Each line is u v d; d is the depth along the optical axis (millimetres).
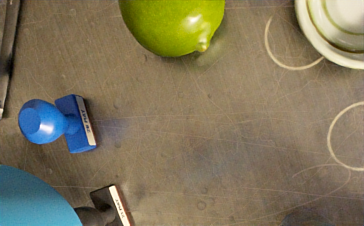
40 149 297
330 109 230
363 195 237
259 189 256
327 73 225
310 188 246
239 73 239
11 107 294
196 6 190
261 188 255
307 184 246
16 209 51
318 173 242
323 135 235
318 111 232
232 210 265
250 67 237
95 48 262
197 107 253
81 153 287
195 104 253
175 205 276
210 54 241
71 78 273
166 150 267
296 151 242
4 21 276
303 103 233
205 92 249
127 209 289
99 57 263
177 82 252
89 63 266
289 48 227
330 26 209
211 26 203
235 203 263
